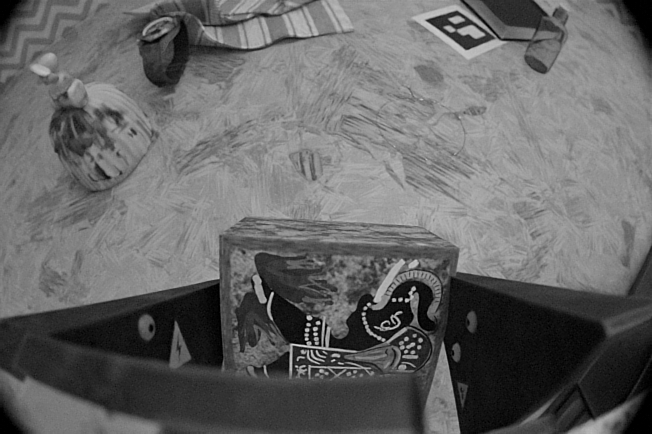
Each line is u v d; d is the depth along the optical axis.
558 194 0.254
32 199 0.274
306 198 0.260
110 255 0.246
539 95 0.303
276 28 0.334
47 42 0.400
